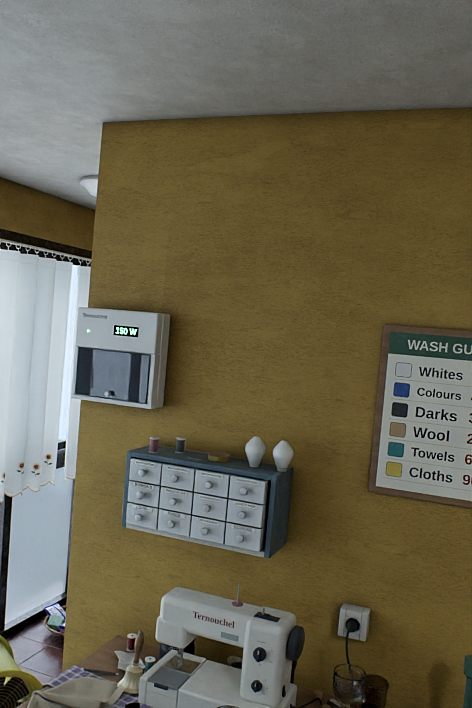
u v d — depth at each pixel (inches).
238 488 73.06
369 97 70.50
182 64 65.88
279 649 65.23
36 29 60.17
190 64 65.72
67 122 88.84
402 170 73.24
